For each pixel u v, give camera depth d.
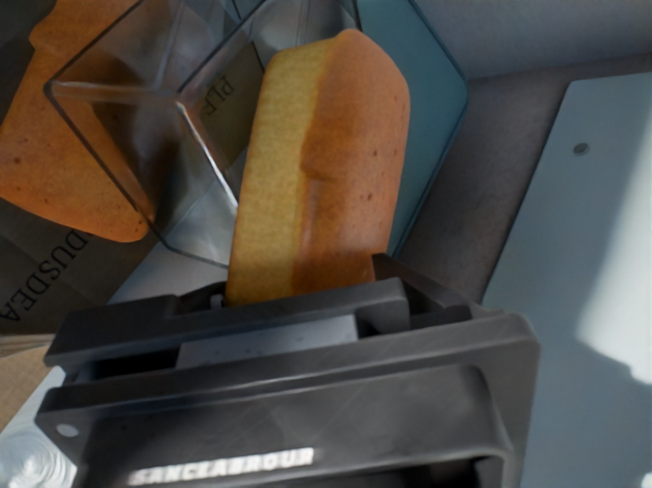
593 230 0.281
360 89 0.134
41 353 0.204
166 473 0.082
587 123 0.323
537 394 0.255
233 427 0.088
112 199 0.185
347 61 0.130
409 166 0.342
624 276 0.255
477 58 0.426
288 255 0.138
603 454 0.218
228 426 0.088
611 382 0.233
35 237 0.197
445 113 0.359
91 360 0.110
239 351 0.102
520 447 0.109
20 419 0.204
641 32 0.319
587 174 0.303
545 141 0.356
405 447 0.078
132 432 0.091
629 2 0.303
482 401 0.083
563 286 0.277
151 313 0.114
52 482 0.216
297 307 0.106
